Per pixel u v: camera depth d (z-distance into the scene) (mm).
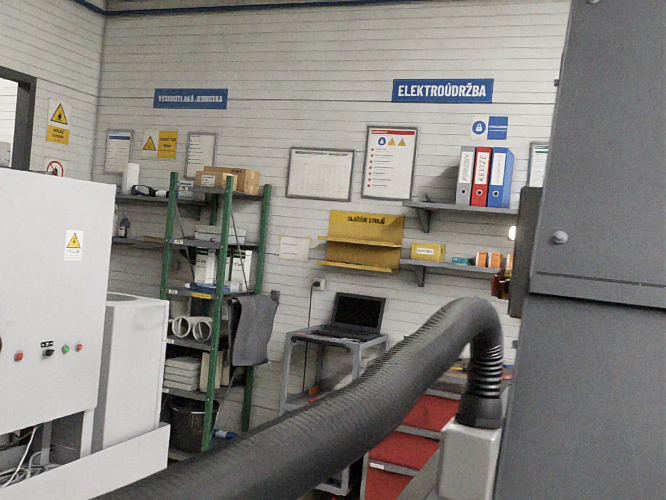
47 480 2202
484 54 3774
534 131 3667
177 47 4568
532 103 3676
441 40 3869
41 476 2175
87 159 4791
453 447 517
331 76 4131
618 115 653
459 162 3528
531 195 1208
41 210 2062
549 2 3645
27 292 2044
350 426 244
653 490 494
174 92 4572
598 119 657
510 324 3707
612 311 565
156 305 2689
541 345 569
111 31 4786
